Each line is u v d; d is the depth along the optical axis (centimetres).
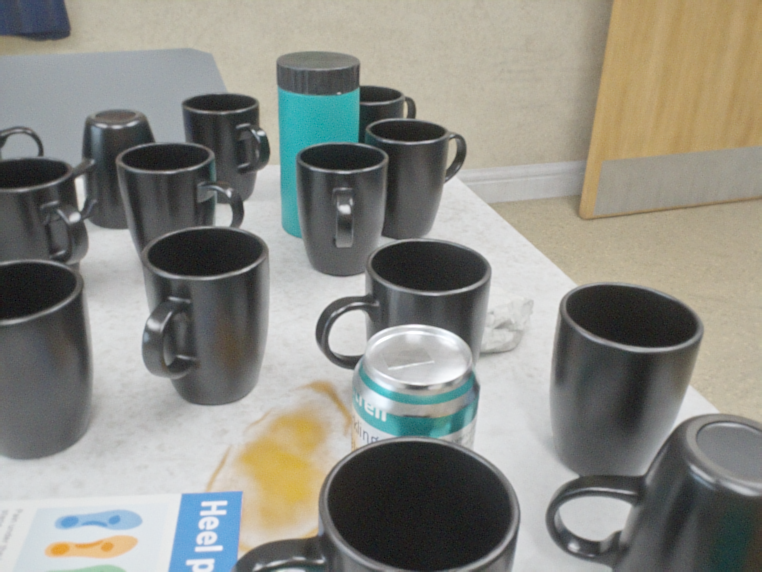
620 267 243.7
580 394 45.2
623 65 251.0
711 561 34.1
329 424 52.8
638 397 43.7
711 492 33.6
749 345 205.2
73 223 59.7
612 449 46.0
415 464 35.7
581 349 44.1
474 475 34.6
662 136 269.2
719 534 33.6
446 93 264.2
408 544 37.7
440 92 263.4
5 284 49.6
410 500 36.7
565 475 49.1
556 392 47.3
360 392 39.2
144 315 64.7
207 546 42.7
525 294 69.9
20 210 60.4
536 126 280.5
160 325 46.1
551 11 262.0
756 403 182.6
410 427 37.9
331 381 57.2
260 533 44.0
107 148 75.8
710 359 198.7
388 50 251.4
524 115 277.0
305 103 71.9
